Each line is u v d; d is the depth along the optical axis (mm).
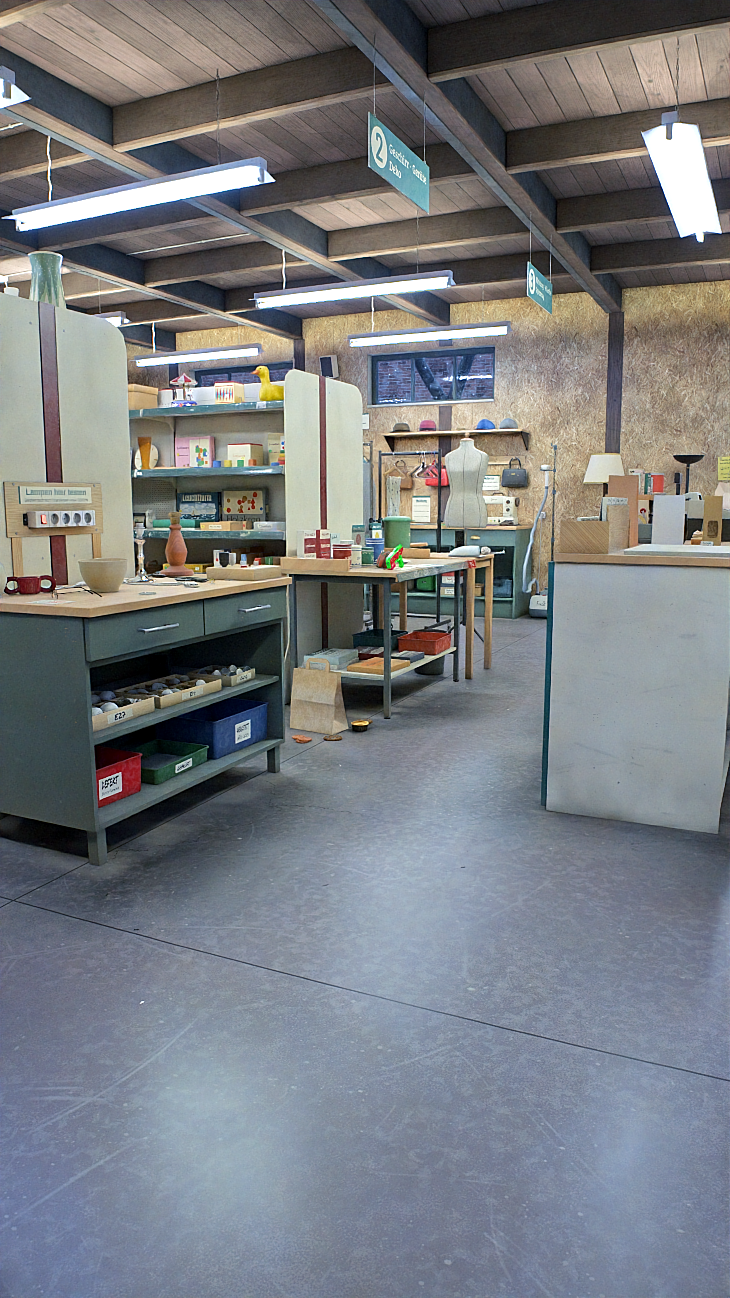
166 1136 1490
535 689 5169
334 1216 1316
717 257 6279
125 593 2848
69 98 3976
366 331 9087
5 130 4456
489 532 8231
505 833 2909
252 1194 1360
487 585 5716
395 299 7578
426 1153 1452
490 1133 1500
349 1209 1330
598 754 3015
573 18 3284
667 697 2887
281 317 8989
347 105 4254
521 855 2724
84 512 3222
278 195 5174
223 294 8041
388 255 6942
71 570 3251
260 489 5078
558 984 1981
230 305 8042
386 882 2533
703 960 2076
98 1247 1250
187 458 5253
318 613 5053
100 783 2734
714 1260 1220
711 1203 1329
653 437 8062
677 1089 1607
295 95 3816
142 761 3220
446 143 4706
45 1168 1406
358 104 4243
